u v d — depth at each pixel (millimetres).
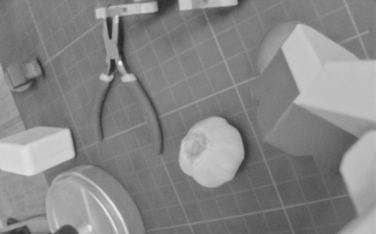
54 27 427
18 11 458
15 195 582
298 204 315
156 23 349
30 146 408
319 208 305
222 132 304
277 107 63
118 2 367
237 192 346
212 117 318
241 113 324
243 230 353
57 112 461
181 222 393
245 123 324
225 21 311
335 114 51
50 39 436
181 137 366
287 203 321
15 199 586
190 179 372
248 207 344
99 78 391
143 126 389
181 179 379
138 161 405
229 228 361
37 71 448
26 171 411
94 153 442
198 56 333
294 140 64
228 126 311
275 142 64
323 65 56
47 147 424
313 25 273
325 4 264
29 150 407
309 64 59
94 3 384
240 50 310
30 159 409
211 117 318
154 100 372
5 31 484
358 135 61
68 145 446
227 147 298
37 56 457
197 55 333
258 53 267
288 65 66
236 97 323
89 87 419
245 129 326
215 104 336
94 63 405
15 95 505
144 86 375
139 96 368
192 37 332
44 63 453
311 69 58
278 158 315
